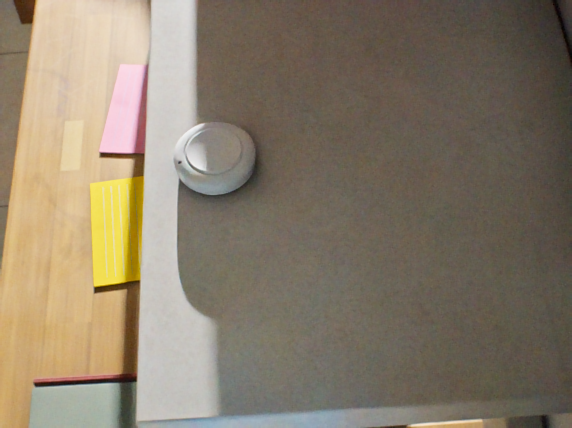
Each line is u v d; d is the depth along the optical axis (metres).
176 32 0.635
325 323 0.515
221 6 0.646
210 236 0.548
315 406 0.490
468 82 0.599
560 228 0.538
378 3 0.640
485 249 0.534
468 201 0.551
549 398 0.487
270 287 0.528
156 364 0.507
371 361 0.501
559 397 0.486
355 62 0.613
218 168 0.556
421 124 0.583
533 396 0.486
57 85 1.185
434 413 0.494
